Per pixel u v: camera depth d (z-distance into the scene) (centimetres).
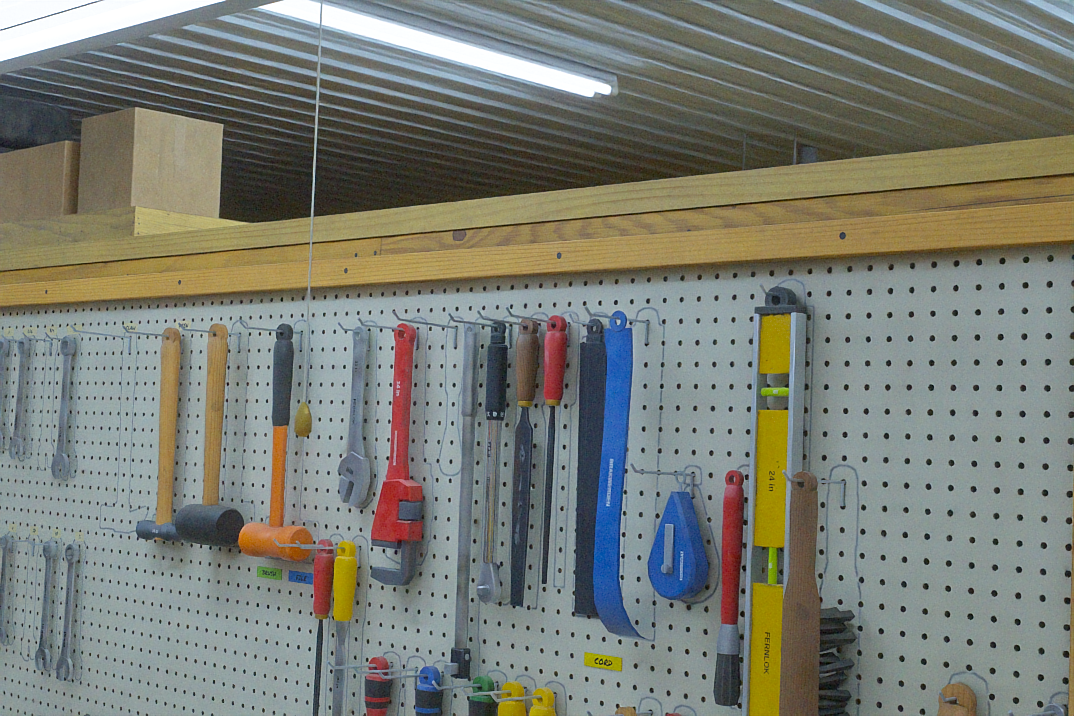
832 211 179.5
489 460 204.4
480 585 204.5
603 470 187.6
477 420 210.8
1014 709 157.1
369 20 578.2
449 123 800.8
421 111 771.9
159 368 262.1
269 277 239.4
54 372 284.6
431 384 217.2
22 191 671.9
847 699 168.4
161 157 624.5
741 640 179.8
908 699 165.1
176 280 256.1
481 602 208.3
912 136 790.0
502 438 207.4
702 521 184.5
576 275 200.2
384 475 222.7
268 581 239.1
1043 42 598.6
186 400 256.4
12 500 292.1
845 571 171.1
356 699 223.9
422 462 217.5
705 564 181.9
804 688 163.8
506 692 199.4
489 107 758.5
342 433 229.4
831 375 173.8
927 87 675.1
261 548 232.3
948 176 169.3
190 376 256.0
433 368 217.2
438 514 214.8
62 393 279.3
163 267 270.1
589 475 195.6
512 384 206.7
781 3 556.4
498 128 809.0
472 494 208.4
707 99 714.4
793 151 838.6
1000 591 158.8
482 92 726.2
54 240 606.9
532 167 919.0
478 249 209.1
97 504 272.8
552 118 772.7
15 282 303.9
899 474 167.4
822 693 165.4
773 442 175.5
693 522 183.0
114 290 268.4
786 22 586.5
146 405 264.1
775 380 178.8
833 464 172.9
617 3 563.9
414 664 216.3
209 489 242.4
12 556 290.9
